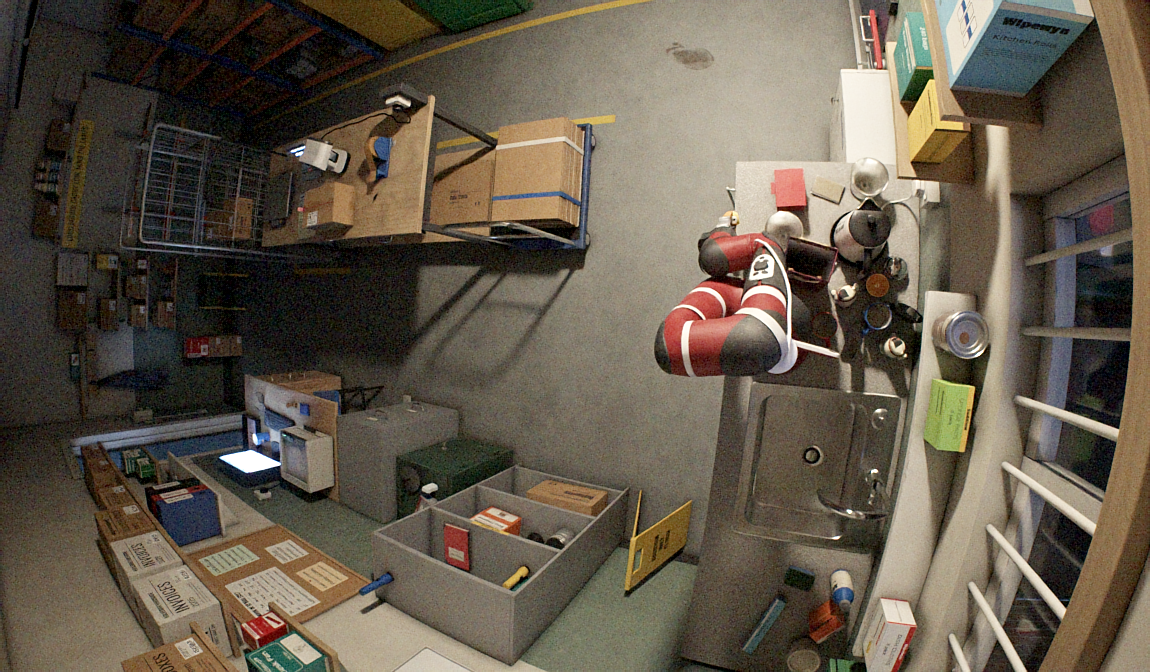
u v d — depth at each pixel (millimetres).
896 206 1185
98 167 3159
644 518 2533
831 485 1440
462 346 3099
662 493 2482
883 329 1222
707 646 1480
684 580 2137
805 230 1324
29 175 2538
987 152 662
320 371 3887
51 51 2402
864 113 1402
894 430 1203
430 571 1643
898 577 814
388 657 1448
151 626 1101
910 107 790
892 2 1106
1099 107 302
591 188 2634
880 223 1037
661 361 810
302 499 2681
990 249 681
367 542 2290
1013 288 597
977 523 624
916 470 807
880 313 1220
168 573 1299
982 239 717
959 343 699
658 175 2446
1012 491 593
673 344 794
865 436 1249
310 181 2565
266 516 2369
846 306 1264
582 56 2628
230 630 1240
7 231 2434
